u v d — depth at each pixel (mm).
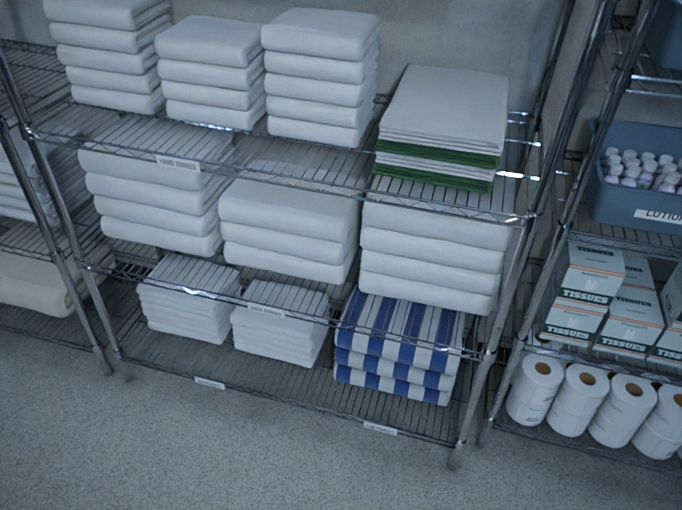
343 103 1070
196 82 1138
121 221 1469
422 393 1545
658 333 1212
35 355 1888
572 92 814
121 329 1988
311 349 1615
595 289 1182
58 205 1326
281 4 1307
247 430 1679
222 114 1172
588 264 1156
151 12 1161
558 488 1561
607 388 1402
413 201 1187
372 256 1279
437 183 1032
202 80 1128
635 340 1242
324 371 1860
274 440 1654
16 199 1520
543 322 1301
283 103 1111
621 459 1637
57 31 1151
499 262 1178
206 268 1736
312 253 1312
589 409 1420
